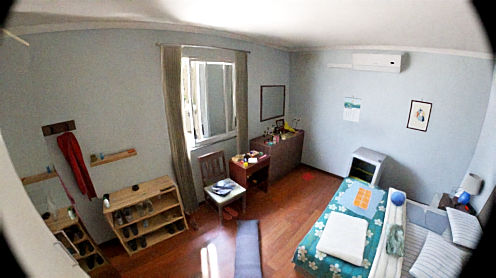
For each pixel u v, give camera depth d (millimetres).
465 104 1122
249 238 1672
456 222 749
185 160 1989
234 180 2429
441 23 724
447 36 871
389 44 1729
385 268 708
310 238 1169
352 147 2647
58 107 973
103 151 1352
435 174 1548
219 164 2321
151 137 1717
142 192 1536
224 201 1910
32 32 647
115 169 1464
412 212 1162
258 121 2940
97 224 1331
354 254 900
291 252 1550
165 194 1893
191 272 1308
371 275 698
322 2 1042
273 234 1842
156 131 1747
